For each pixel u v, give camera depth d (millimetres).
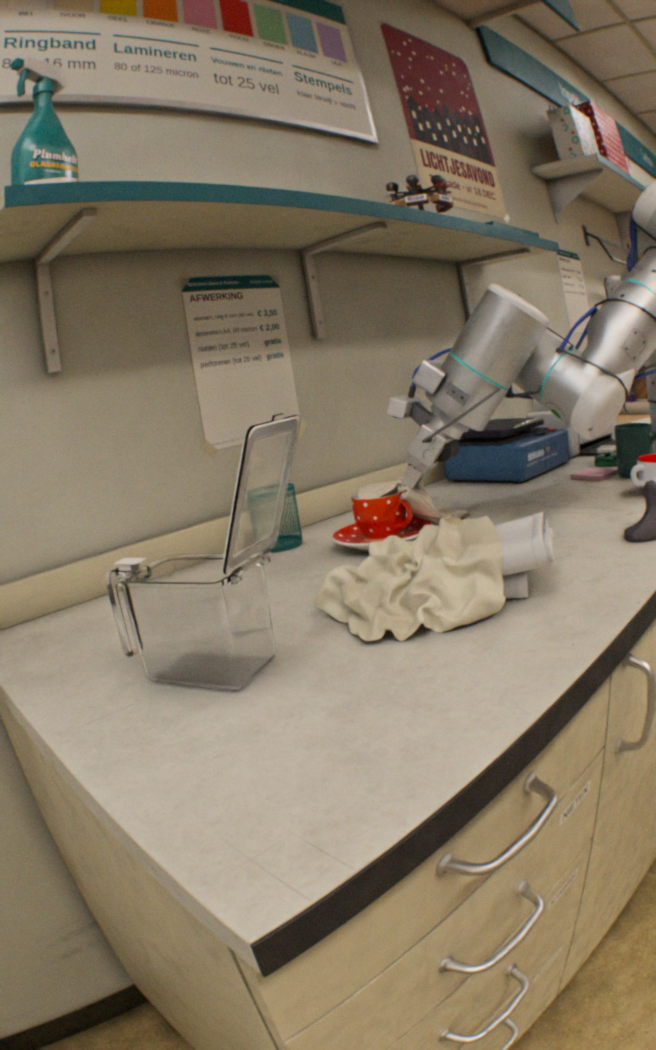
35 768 678
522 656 518
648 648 711
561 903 638
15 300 801
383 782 381
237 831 349
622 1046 634
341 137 1196
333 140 1181
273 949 260
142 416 956
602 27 1756
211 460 1045
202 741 466
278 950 262
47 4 708
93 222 717
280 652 620
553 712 429
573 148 1671
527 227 1722
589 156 1579
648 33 1713
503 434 1264
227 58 968
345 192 1211
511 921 538
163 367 974
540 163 1810
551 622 573
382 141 1281
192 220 814
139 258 927
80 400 886
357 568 670
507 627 584
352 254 1232
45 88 642
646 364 1207
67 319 859
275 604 766
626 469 1125
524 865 532
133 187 659
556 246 1354
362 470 1278
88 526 908
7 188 556
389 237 1115
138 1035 859
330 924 285
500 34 1694
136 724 505
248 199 769
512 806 491
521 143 1726
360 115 1208
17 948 798
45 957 832
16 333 808
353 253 1234
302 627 678
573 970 780
